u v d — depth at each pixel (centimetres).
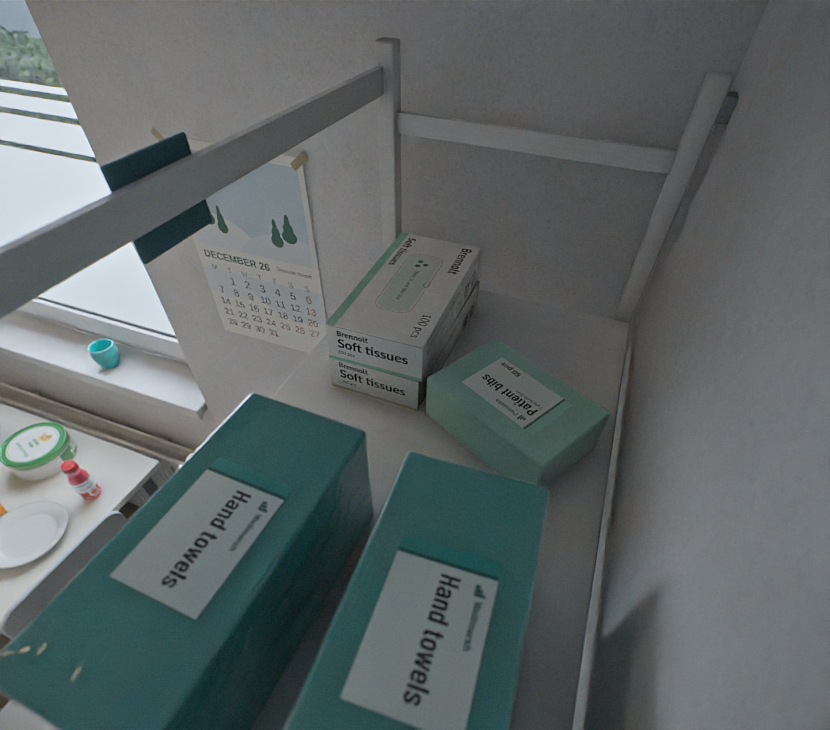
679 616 25.6
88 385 168.6
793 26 36.9
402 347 49.6
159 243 36.0
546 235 73.2
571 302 79.5
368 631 26.6
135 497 207.1
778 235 27.6
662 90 56.2
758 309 27.3
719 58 52.5
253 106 75.6
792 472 19.0
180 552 29.6
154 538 30.2
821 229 22.6
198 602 27.5
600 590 44.8
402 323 51.3
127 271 137.2
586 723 36.5
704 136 51.4
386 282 56.9
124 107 84.2
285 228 89.6
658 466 38.0
